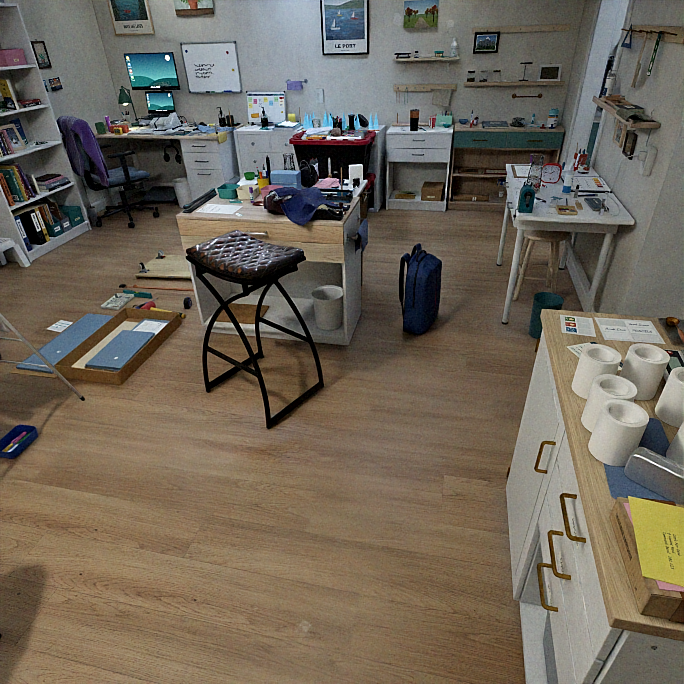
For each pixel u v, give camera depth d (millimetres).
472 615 1542
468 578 1644
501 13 4145
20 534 1846
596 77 3725
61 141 4247
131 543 1798
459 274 3611
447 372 2610
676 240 2239
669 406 1004
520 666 1416
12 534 1847
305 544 1772
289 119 4904
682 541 729
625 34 2834
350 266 2683
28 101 3950
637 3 2697
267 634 1513
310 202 2581
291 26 4547
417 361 2704
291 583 1649
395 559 1711
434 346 2823
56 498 1984
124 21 4840
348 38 4488
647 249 2289
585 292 3122
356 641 1488
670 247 2261
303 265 3076
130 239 4442
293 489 1984
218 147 4657
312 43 4585
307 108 4911
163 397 2510
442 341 2864
